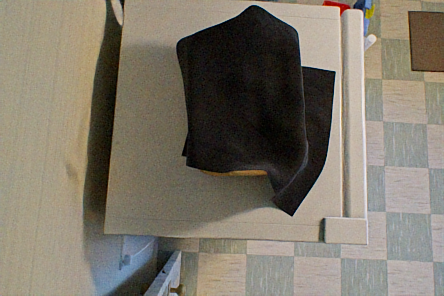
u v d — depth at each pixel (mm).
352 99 969
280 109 835
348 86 976
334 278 2472
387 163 2614
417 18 2793
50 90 669
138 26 968
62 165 744
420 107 2693
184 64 862
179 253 2251
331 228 898
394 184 2593
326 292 2455
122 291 1418
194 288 2419
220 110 840
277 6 996
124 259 1366
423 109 2691
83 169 878
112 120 1131
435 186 2605
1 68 506
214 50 837
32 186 617
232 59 839
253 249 2476
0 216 522
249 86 842
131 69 949
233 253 2466
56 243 734
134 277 1677
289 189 914
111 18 1060
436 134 2666
